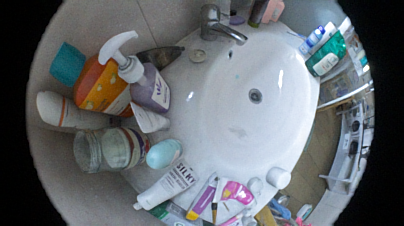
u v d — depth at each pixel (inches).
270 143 10.41
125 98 6.68
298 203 28.42
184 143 8.71
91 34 3.08
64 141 3.56
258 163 8.54
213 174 7.55
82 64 2.65
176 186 6.83
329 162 31.47
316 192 27.53
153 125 5.83
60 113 2.41
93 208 2.28
